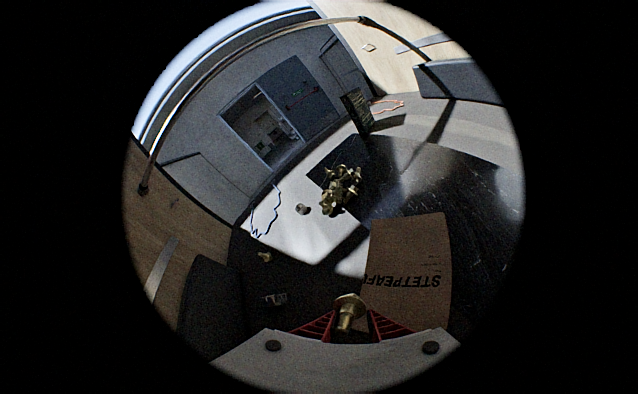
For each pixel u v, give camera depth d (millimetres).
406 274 139
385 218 226
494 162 98
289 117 2497
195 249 376
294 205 444
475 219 104
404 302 113
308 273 243
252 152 2513
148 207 202
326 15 287
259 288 281
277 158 3856
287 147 4071
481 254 73
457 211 136
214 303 177
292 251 311
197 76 944
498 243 55
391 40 298
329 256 245
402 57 366
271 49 1437
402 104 470
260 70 1659
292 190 526
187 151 1642
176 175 971
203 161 1861
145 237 141
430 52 214
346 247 237
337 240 260
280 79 1904
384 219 222
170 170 876
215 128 1832
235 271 343
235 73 1431
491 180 97
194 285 165
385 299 132
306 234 322
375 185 290
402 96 563
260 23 732
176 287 168
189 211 474
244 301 271
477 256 77
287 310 199
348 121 713
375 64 549
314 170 522
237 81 1563
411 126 340
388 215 225
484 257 67
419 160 248
